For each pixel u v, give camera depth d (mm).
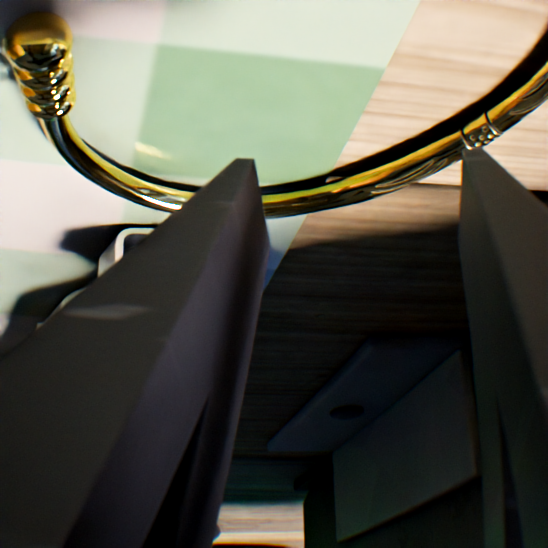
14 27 85
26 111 101
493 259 51
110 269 55
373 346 153
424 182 113
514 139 105
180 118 101
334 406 181
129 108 100
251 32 89
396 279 136
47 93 89
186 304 51
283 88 97
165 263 55
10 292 140
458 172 111
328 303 143
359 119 101
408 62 93
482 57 92
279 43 91
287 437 201
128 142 105
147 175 111
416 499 158
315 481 241
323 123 102
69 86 90
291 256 129
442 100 98
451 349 155
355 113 100
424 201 117
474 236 58
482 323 56
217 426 58
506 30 89
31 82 86
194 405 53
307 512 236
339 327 152
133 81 96
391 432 178
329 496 220
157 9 87
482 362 56
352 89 96
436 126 102
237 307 62
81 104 99
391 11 86
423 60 93
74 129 98
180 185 113
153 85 96
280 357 163
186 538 52
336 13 87
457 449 146
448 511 149
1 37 90
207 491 56
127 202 116
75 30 89
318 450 213
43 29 84
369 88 96
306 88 96
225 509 297
